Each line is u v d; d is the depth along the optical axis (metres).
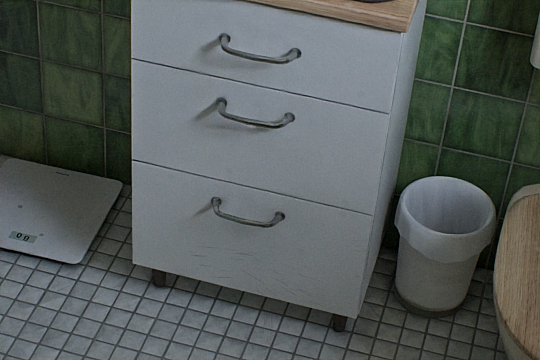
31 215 2.643
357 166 2.127
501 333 1.971
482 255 2.619
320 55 2.008
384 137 2.073
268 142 2.151
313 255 2.285
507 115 2.385
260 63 2.052
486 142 2.438
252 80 2.078
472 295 2.574
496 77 2.339
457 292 2.473
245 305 2.502
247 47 2.039
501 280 1.962
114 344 2.387
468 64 2.340
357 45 1.976
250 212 2.264
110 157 2.751
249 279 2.372
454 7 2.273
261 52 2.037
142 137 2.227
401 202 2.413
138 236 2.386
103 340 2.392
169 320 2.450
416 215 2.512
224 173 2.224
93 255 2.590
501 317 1.928
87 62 2.602
